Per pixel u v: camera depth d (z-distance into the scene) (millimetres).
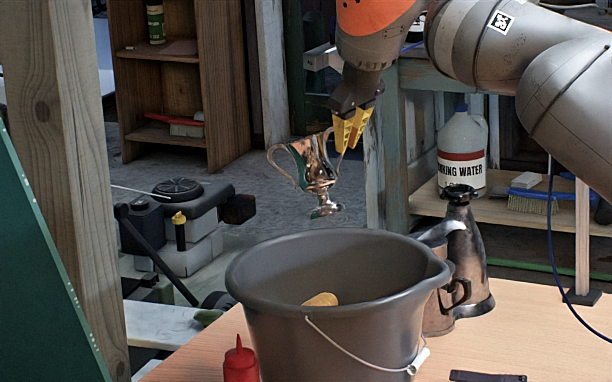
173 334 3456
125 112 6191
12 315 2951
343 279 2669
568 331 2786
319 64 2324
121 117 6170
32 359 2969
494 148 5822
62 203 3179
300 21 6227
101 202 3258
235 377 2357
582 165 1893
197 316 3446
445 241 2772
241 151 6244
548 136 1904
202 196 4680
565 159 1906
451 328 2814
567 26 2028
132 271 4717
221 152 6100
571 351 2709
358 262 2657
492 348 2739
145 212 4569
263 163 6141
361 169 5999
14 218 3016
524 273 4938
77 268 3218
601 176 1885
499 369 2660
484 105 5775
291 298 2656
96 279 3271
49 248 3079
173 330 3476
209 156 6034
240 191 5844
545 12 2048
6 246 2980
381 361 2430
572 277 4884
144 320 3538
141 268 4695
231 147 6167
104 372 3130
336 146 2386
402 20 2215
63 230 3202
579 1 5490
